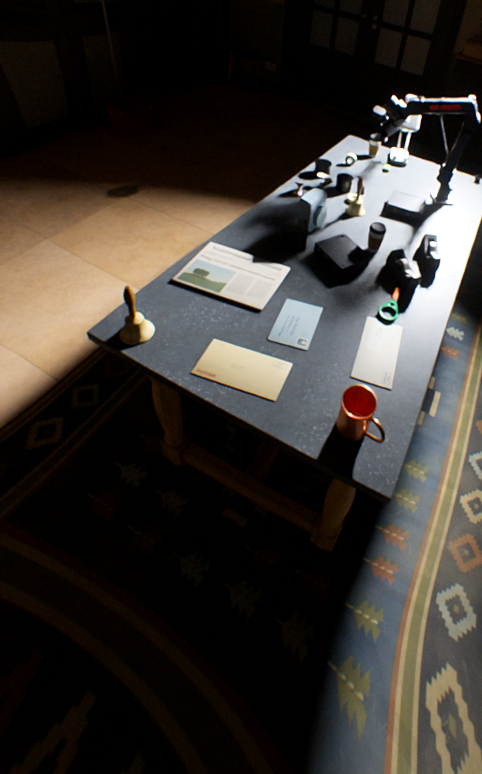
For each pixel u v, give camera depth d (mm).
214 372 987
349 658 1169
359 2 4149
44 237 2325
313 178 1843
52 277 2103
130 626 1160
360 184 1593
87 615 1172
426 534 1468
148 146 3380
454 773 1119
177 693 1104
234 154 3534
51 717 1099
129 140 3407
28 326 1841
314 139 4090
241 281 1236
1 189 2598
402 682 1163
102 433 1535
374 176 1968
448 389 1998
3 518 1305
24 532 1281
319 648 1171
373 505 1523
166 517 1356
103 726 1087
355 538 1420
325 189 1784
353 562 1355
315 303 1227
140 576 1224
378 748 1104
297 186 1761
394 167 2087
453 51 3933
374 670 1164
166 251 2425
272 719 1096
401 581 1330
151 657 1131
